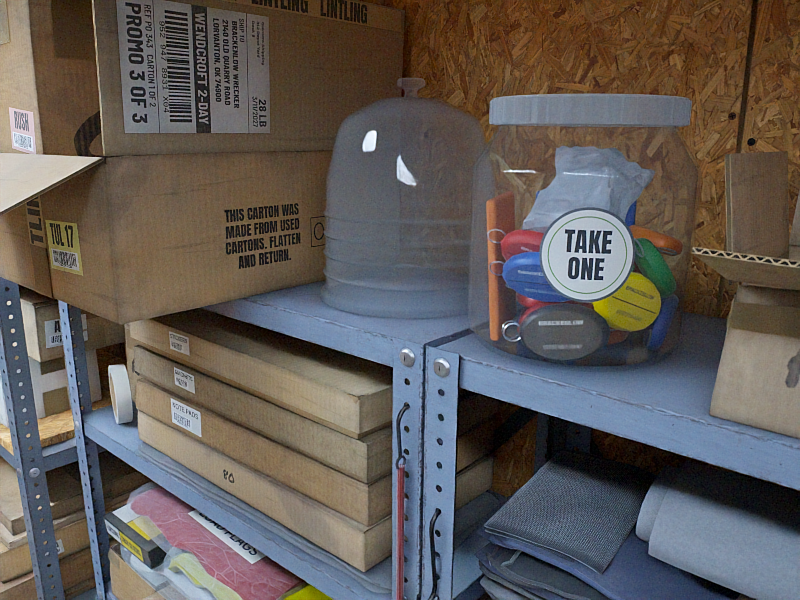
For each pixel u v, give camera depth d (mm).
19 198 576
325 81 798
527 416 888
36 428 1144
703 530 528
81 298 703
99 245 651
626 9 715
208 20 663
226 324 951
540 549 603
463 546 816
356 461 714
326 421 735
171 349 942
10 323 1083
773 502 541
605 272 502
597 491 661
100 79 595
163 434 999
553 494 670
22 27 730
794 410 411
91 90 780
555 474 705
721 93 668
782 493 553
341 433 725
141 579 1147
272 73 736
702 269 713
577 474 698
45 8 727
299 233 810
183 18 643
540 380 522
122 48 604
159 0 621
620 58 729
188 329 924
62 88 755
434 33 885
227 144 712
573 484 680
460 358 572
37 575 1202
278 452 817
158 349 975
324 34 782
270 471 835
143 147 640
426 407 603
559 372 532
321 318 684
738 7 643
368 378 743
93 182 638
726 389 437
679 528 535
